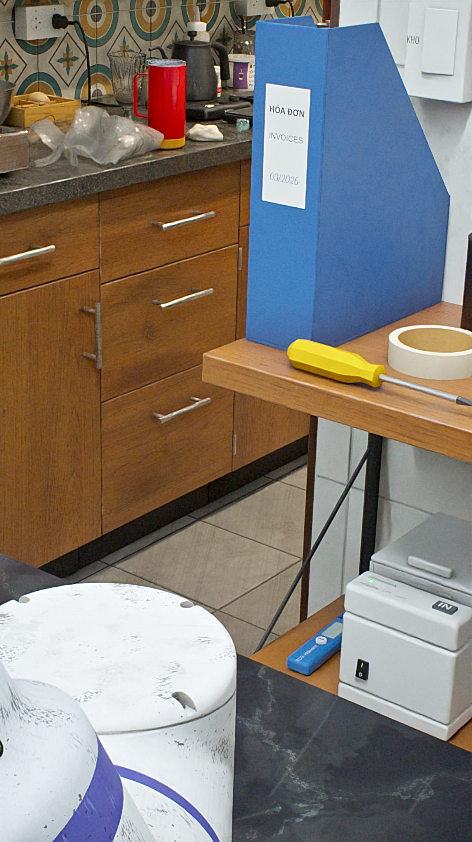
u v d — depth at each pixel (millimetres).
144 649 785
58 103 3158
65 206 2675
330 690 1487
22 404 2719
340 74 1284
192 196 2970
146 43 3577
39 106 3115
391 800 1181
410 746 1254
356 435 1688
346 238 1363
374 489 1678
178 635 800
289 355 1327
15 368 2678
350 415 1279
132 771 697
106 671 763
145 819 669
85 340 2817
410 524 1676
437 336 1392
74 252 2727
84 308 2783
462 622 1358
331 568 1772
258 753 1238
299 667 1510
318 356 1306
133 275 2885
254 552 3200
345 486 1723
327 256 1344
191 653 783
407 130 1402
